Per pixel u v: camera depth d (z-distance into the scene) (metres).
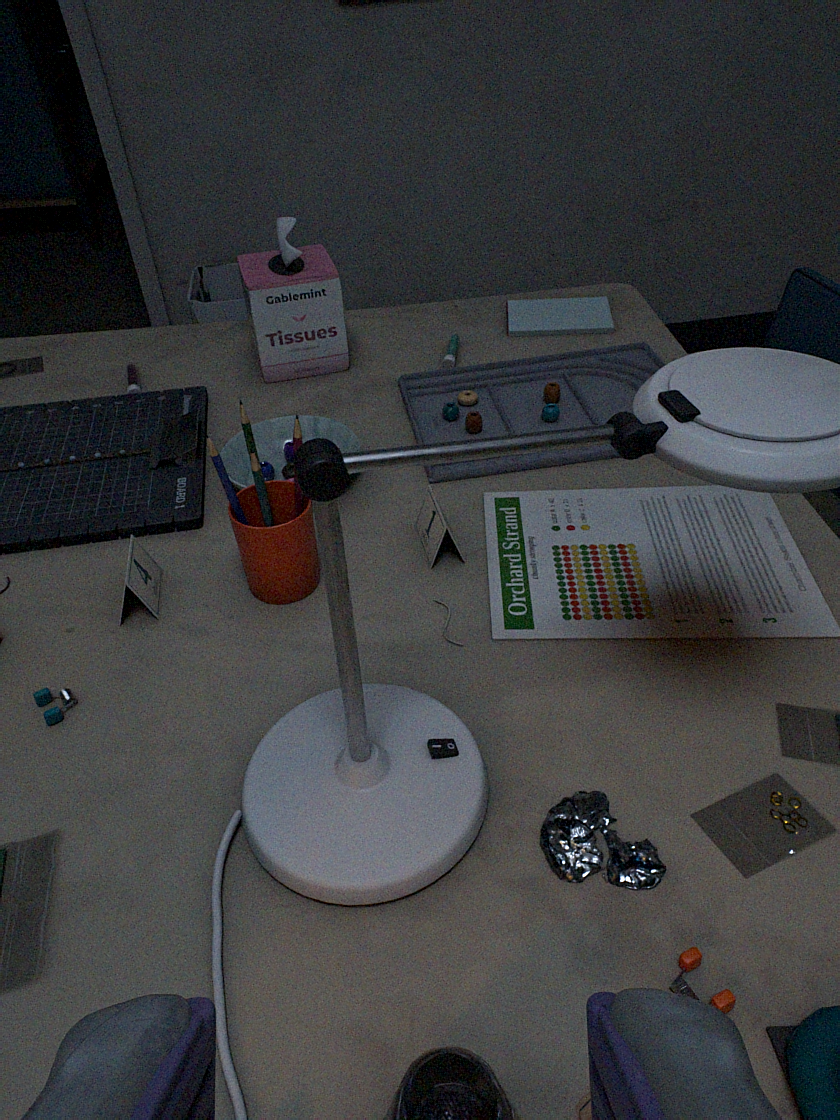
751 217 2.439
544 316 1.192
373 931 0.538
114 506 0.886
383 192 2.286
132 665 0.727
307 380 1.106
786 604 0.737
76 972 0.533
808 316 1.062
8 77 3.303
